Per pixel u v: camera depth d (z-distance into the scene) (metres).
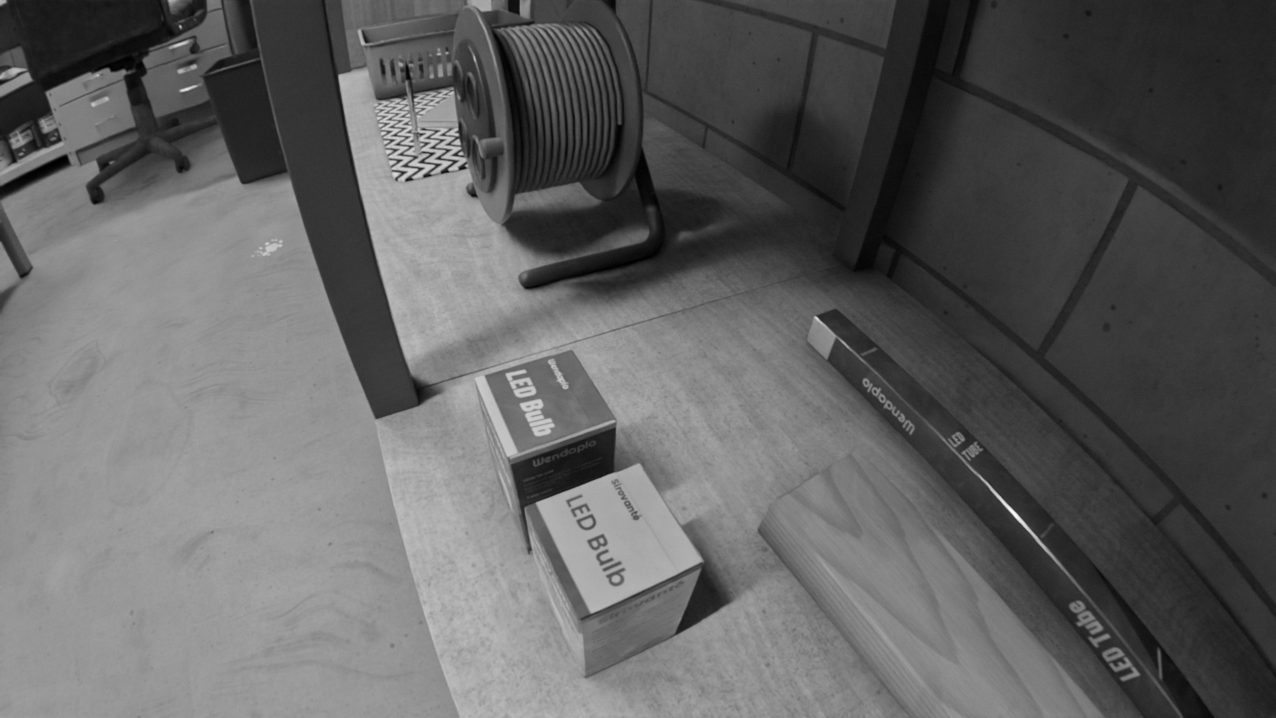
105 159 1.353
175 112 1.709
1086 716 0.199
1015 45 0.391
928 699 0.232
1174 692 0.195
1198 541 0.312
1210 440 0.300
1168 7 0.237
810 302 0.554
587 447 0.285
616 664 0.283
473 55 0.451
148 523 0.506
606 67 0.484
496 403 0.285
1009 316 0.501
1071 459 0.396
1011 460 0.398
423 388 0.441
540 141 0.486
